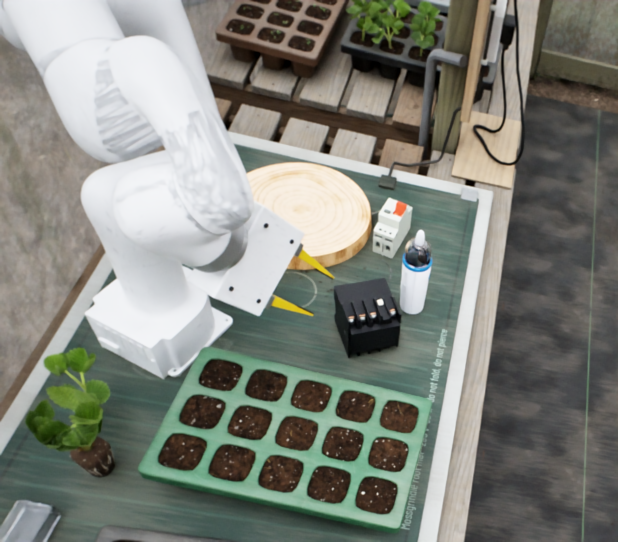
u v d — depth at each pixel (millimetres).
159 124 587
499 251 1251
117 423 916
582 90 2963
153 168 618
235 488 828
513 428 1968
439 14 1590
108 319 912
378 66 1493
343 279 1115
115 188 625
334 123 1444
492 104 1488
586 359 2153
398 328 1000
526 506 1839
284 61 1429
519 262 2338
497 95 1509
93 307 919
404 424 920
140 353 930
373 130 1445
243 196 627
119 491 867
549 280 2315
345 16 1572
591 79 2914
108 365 960
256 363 928
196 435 859
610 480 1926
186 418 873
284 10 1435
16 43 663
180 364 963
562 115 2837
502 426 1966
